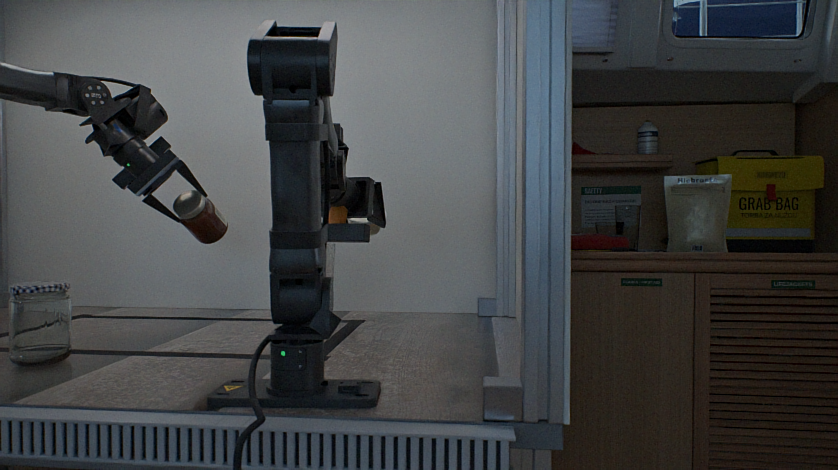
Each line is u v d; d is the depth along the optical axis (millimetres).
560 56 545
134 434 567
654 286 1513
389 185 1235
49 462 620
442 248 1226
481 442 530
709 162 1742
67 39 1307
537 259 551
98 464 614
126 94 996
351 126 1241
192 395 643
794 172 1675
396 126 1231
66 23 1306
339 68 1241
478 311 1183
